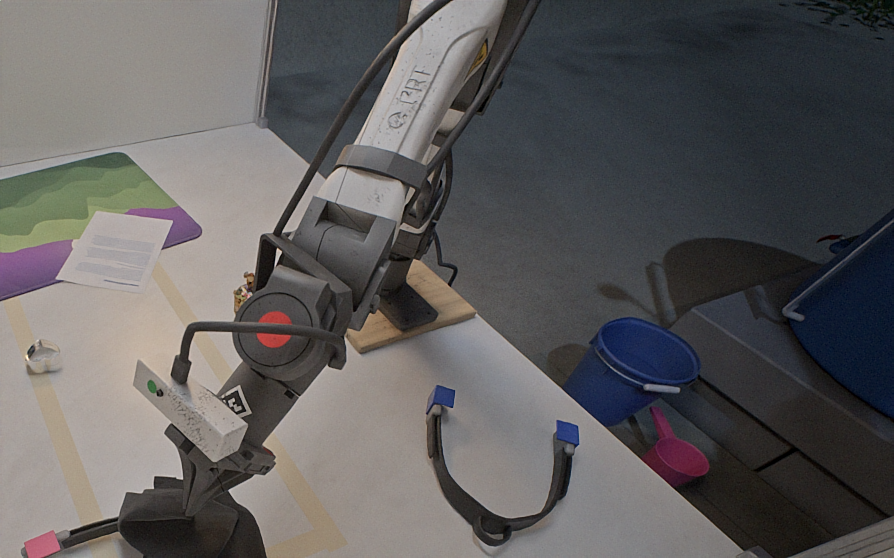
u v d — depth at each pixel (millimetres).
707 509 1452
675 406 1668
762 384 1426
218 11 985
